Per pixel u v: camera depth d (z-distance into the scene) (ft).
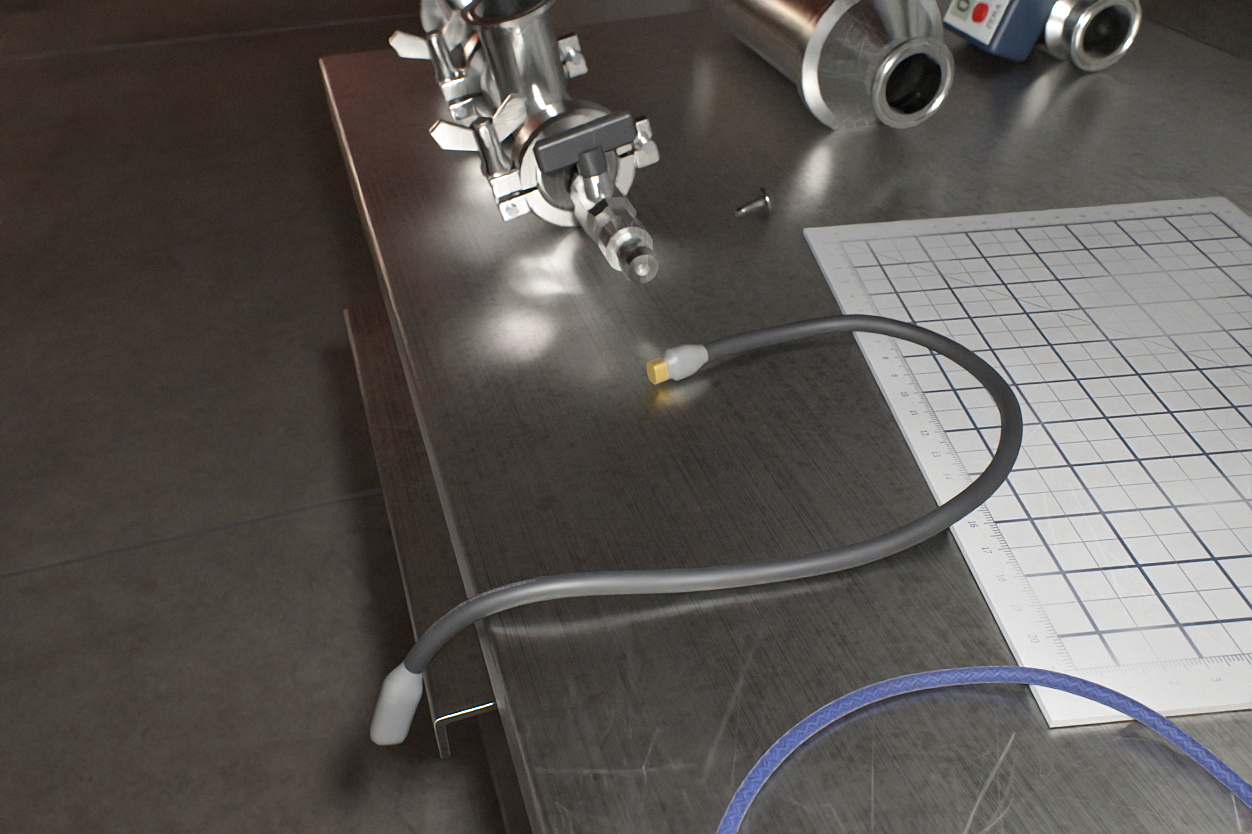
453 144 1.676
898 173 1.955
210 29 11.966
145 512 5.647
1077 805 0.940
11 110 10.144
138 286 7.517
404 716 1.190
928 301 1.581
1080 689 1.005
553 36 1.822
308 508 5.641
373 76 2.410
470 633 1.367
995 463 1.248
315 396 6.436
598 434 1.366
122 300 7.370
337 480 5.816
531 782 0.971
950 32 2.555
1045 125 2.108
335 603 5.102
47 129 9.773
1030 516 1.212
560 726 1.015
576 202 1.643
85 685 4.757
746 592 1.145
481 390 1.448
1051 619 1.092
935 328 1.523
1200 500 1.228
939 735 0.999
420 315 1.604
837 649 1.081
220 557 5.367
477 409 1.414
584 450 1.341
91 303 7.346
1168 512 1.213
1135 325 1.517
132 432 6.195
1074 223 1.761
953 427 1.343
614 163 1.772
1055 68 2.349
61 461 6.000
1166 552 1.164
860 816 0.935
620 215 1.554
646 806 0.946
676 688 1.047
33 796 4.327
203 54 11.318
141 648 4.915
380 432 1.703
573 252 1.748
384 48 11.385
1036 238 1.724
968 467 1.281
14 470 5.947
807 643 1.088
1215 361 1.443
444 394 1.443
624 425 1.380
